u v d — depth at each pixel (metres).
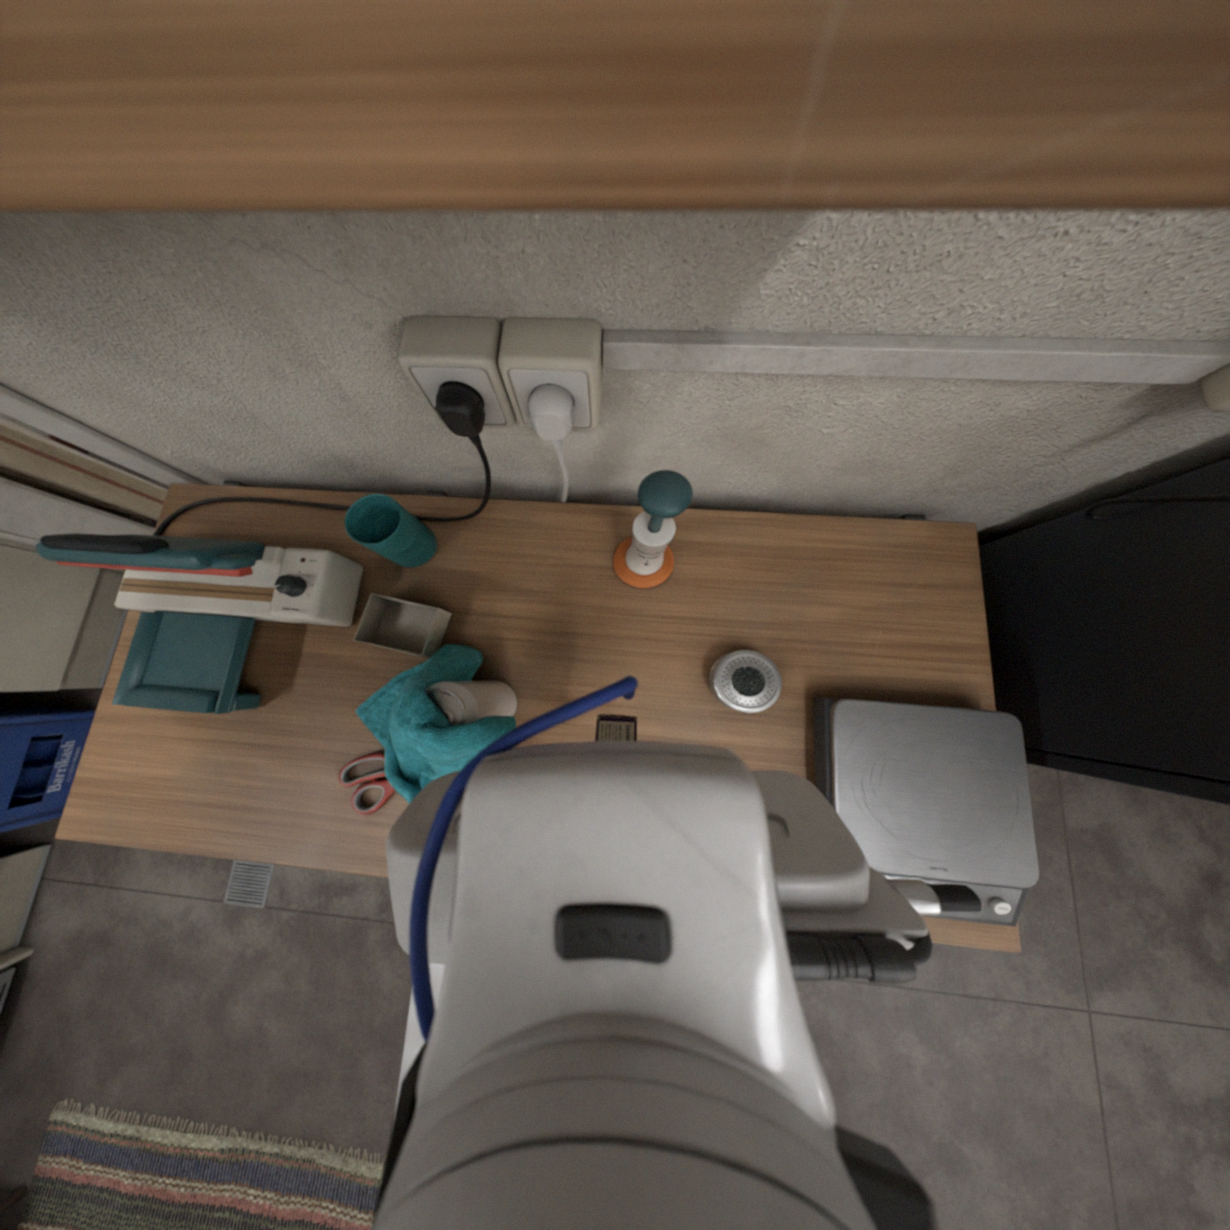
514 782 0.075
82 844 1.295
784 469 0.468
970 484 0.468
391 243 0.249
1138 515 0.410
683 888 0.068
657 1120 0.053
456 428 0.335
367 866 0.447
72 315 0.325
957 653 0.459
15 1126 1.146
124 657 0.513
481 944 0.069
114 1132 1.126
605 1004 0.065
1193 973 1.070
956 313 0.265
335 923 1.207
